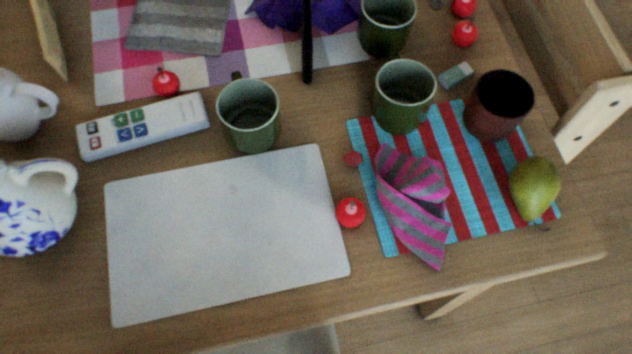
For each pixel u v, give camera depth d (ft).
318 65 2.565
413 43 2.653
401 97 2.471
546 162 2.163
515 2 3.042
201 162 2.311
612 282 4.650
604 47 2.380
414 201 2.248
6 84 2.073
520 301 4.543
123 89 2.460
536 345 4.385
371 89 2.518
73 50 2.552
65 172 1.852
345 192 2.274
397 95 2.462
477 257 2.167
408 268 2.135
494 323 4.451
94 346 1.956
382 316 4.441
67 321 1.992
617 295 4.600
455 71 2.537
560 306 4.537
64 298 2.029
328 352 2.873
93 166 2.282
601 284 4.638
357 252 2.157
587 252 2.196
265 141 2.211
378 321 4.421
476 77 2.574
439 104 2.488
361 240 2.180
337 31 2.665
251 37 2.626
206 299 2.040
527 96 2.267
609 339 4.430
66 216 1.965
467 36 2.580
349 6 2.645
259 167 2.302
